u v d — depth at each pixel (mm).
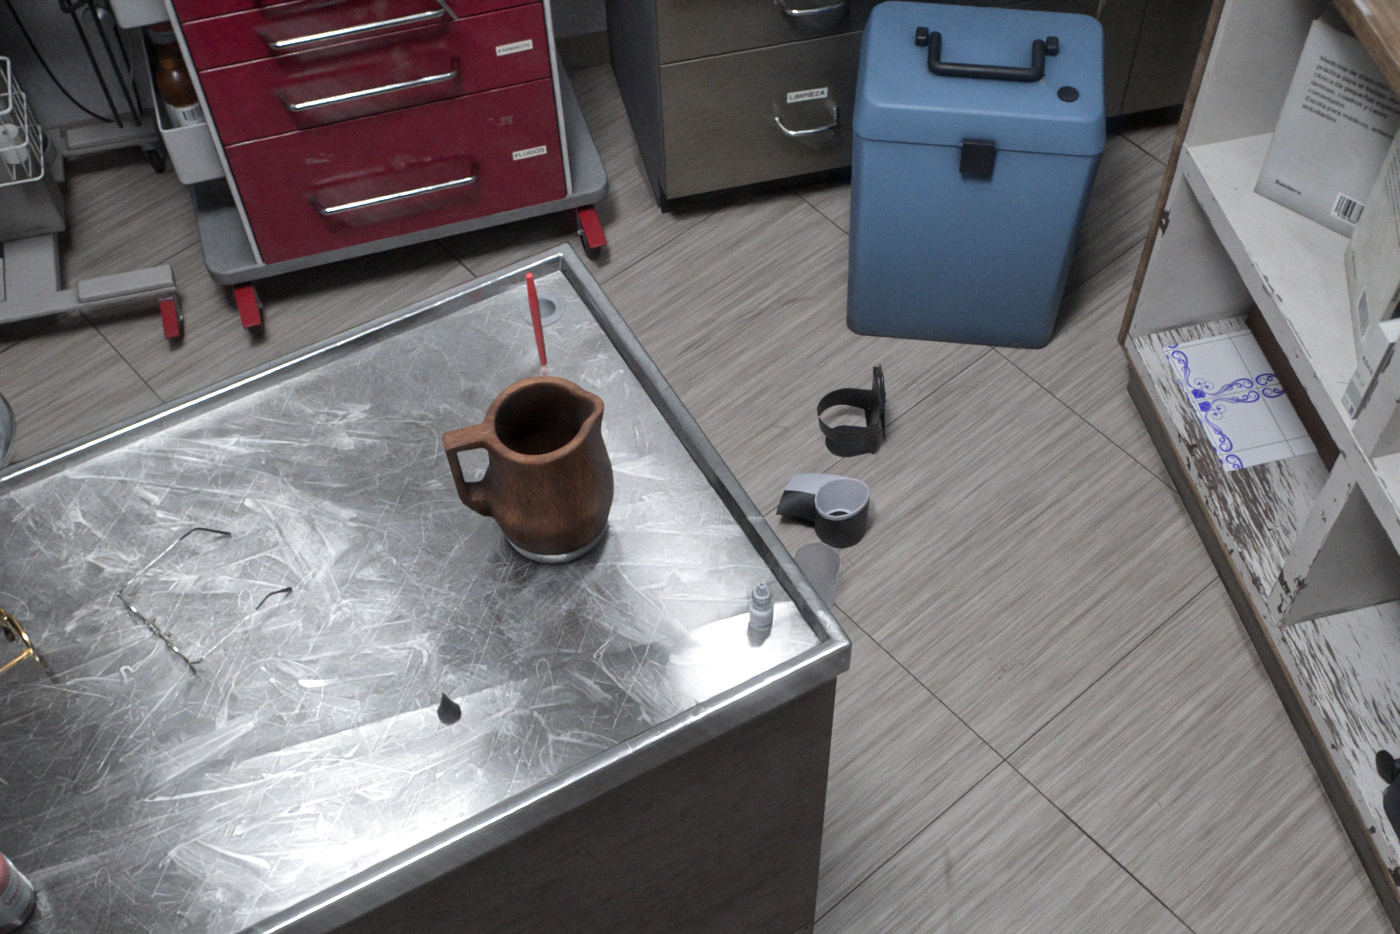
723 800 1799
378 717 1627
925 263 2867
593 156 3059
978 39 2671
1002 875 2495
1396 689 2481
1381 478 2158
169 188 3242
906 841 2523
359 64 2638
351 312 3076
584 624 1685
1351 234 2372
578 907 1820
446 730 1620
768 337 3048
